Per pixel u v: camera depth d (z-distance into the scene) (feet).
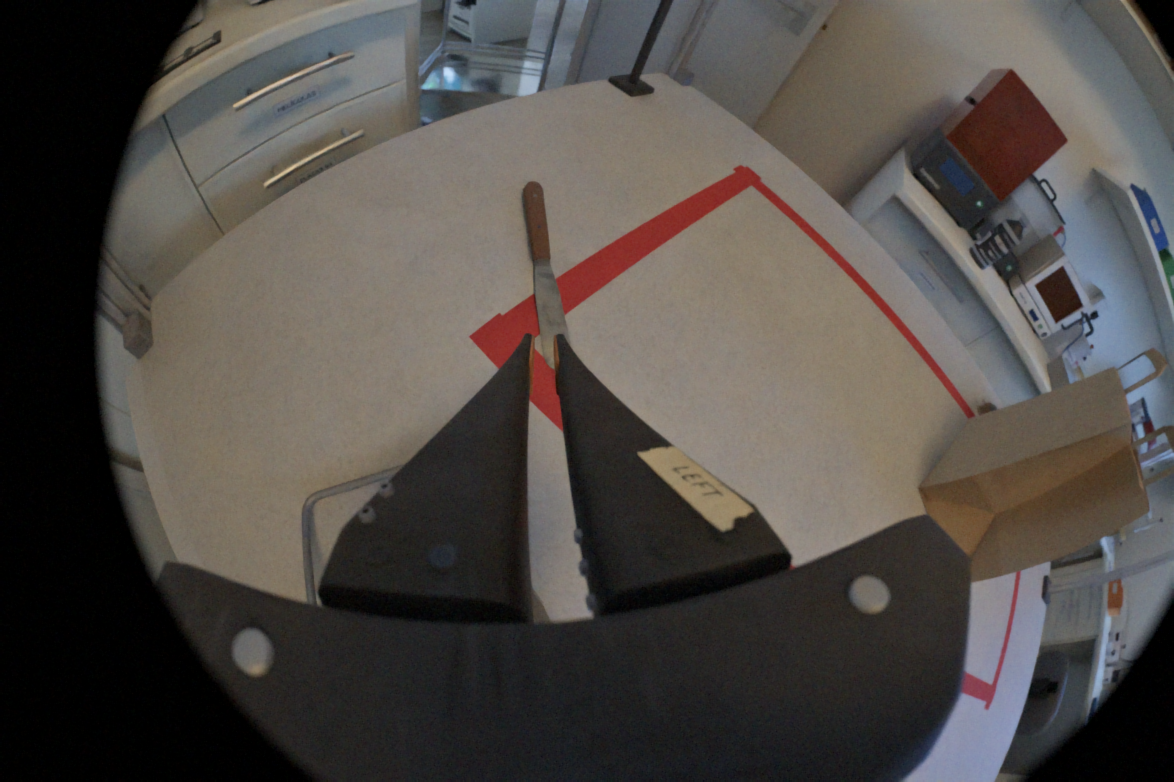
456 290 0.855
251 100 0.563
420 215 0.905
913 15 2.235
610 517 0.176
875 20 2.507
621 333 0.995
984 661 0.854
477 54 5.689
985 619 0.981
